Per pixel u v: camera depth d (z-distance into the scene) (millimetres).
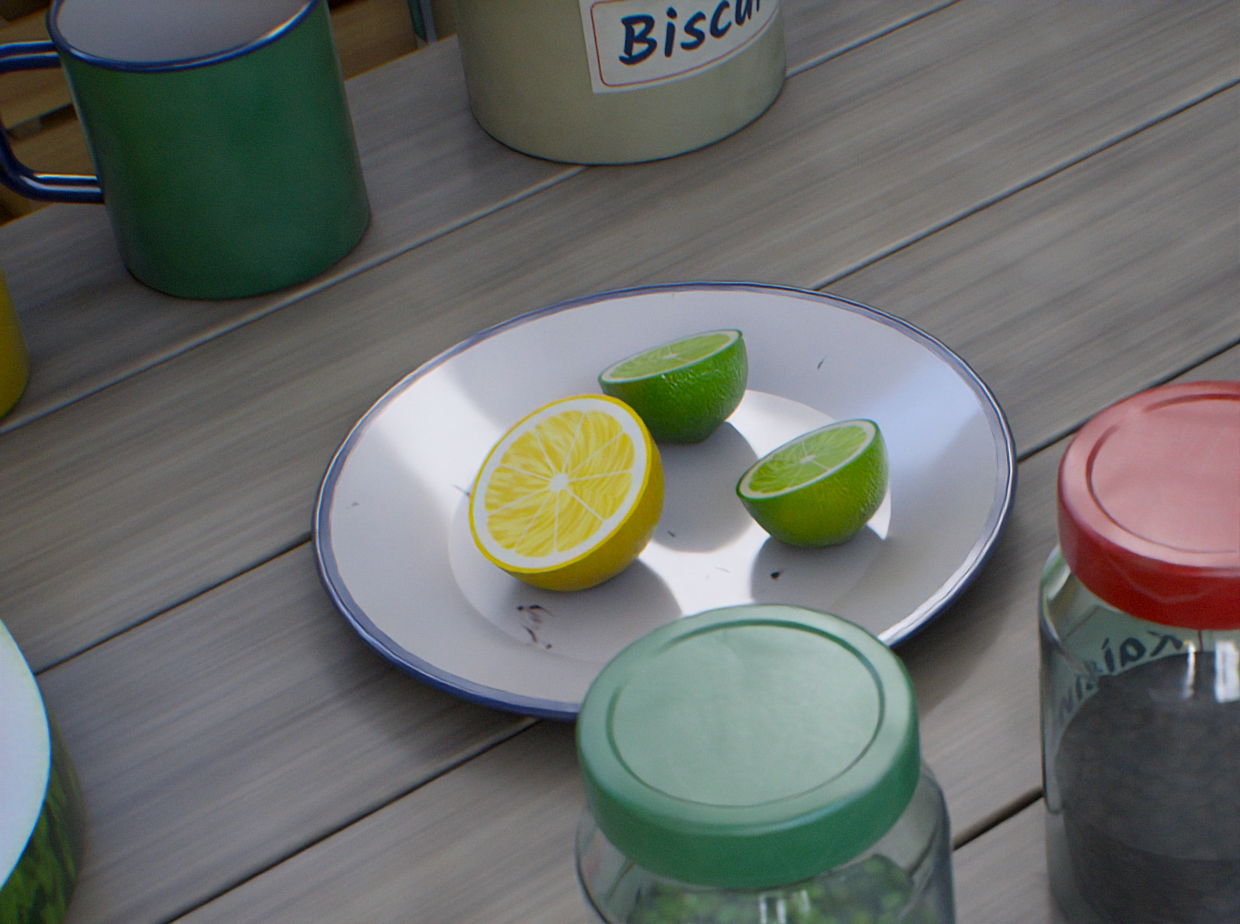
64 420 854
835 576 771
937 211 901
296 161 870
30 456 842
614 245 901
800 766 545
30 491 830
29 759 704
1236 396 619
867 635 570
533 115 928
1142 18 979
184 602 791
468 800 722
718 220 907
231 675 764
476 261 900
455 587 779
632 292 852
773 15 939
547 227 911
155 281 895
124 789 734
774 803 538
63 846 701
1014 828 701
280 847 715
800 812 535
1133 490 599
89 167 2119
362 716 748
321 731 745
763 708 558
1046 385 831
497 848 709
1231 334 843
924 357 820
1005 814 707
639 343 845
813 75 967
